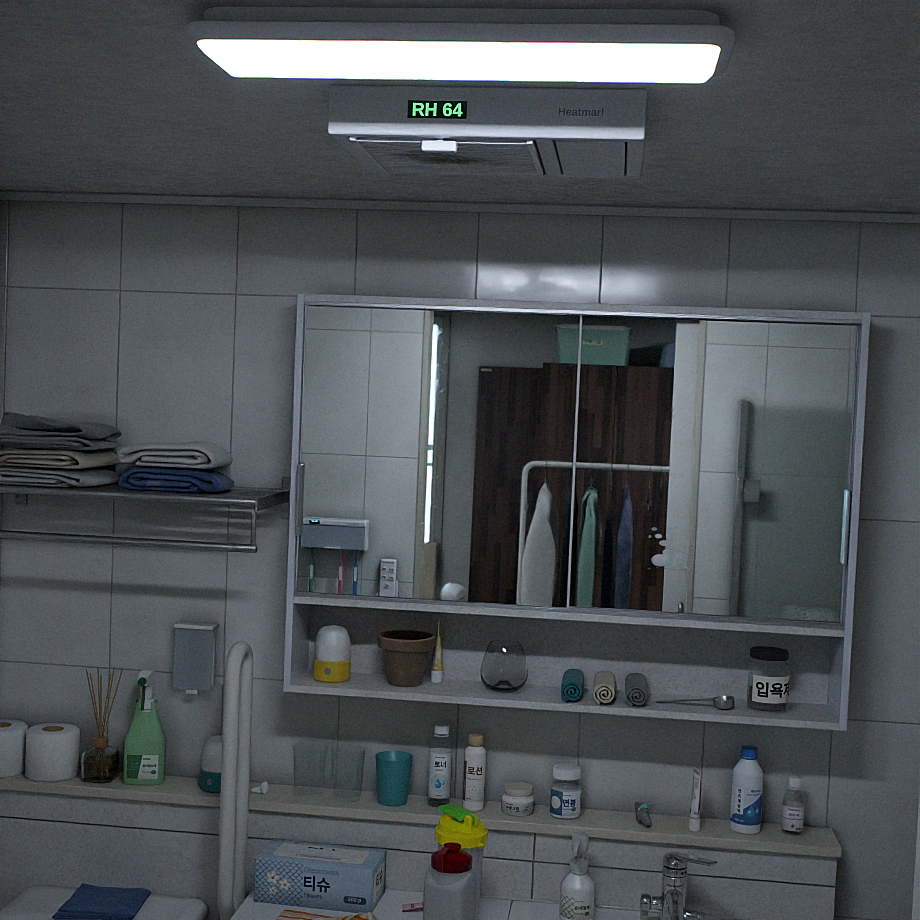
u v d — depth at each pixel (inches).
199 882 105.43
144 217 107.98
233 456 107.97
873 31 52.52
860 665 102.61
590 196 98.67
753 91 63.42
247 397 107.61
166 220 107.77
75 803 106.41
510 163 71.61
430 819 102.41
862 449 95.74
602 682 99.79
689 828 101.33
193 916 101.43
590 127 64.09
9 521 110.59
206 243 107.44
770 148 77.33
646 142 77.08
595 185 93.46
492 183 94.49
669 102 66.51
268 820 104.50
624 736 105.10
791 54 56.46
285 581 107.91
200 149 85.61
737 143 76.25
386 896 101.95
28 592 110.66
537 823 101.49
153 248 108.00
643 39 50.39
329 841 103.97
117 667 110.01
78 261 108.83
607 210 102.92
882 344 101.32
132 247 108.22
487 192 98.82
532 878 102.44
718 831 101.36
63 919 99.81
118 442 107.38
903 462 101.53
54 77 66.67
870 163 80.73
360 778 107.89
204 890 105.41
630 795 105.26
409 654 101.74
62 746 106.85
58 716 110.83
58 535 101.15
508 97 64.51
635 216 103.16
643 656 104.31
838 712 97.40
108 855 106.27
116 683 110.08
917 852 28.24
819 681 102.73
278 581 107.99
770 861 99.84
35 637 110.77
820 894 99.49
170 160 90.38
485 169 74.12
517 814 102.80
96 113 75.33
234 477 108.04
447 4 51.27
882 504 101.86
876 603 102.25
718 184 90.83
